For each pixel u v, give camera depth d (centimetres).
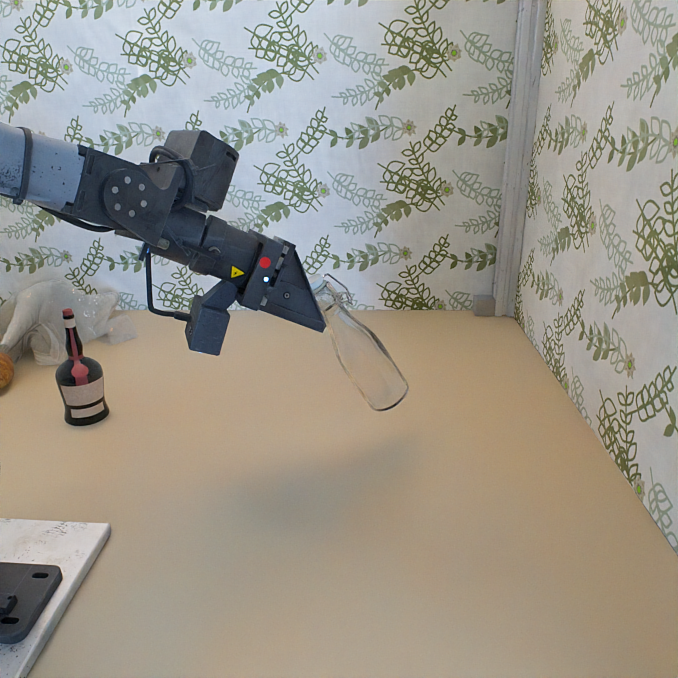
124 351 97.1
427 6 91.5
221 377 86.8
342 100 98.5
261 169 104.3
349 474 62.9
